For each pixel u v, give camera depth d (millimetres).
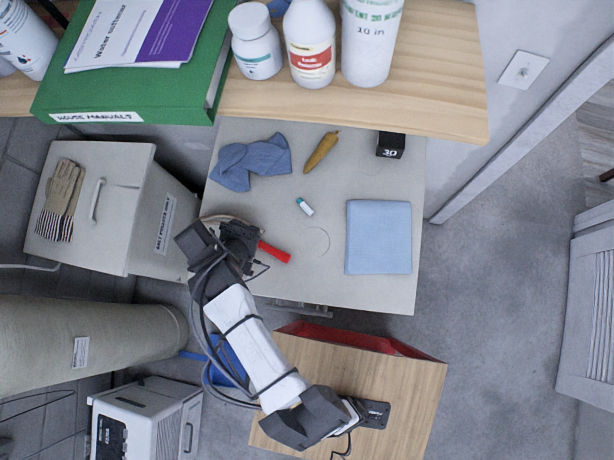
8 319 638
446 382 1585
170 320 1543
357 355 855
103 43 430
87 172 990
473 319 1639
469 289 1670
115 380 1589
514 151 885
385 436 806
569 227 1694
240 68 441
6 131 837
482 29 521
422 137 891
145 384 1437
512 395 1539
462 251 1711
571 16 433
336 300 821
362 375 844
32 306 746
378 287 821
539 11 442
